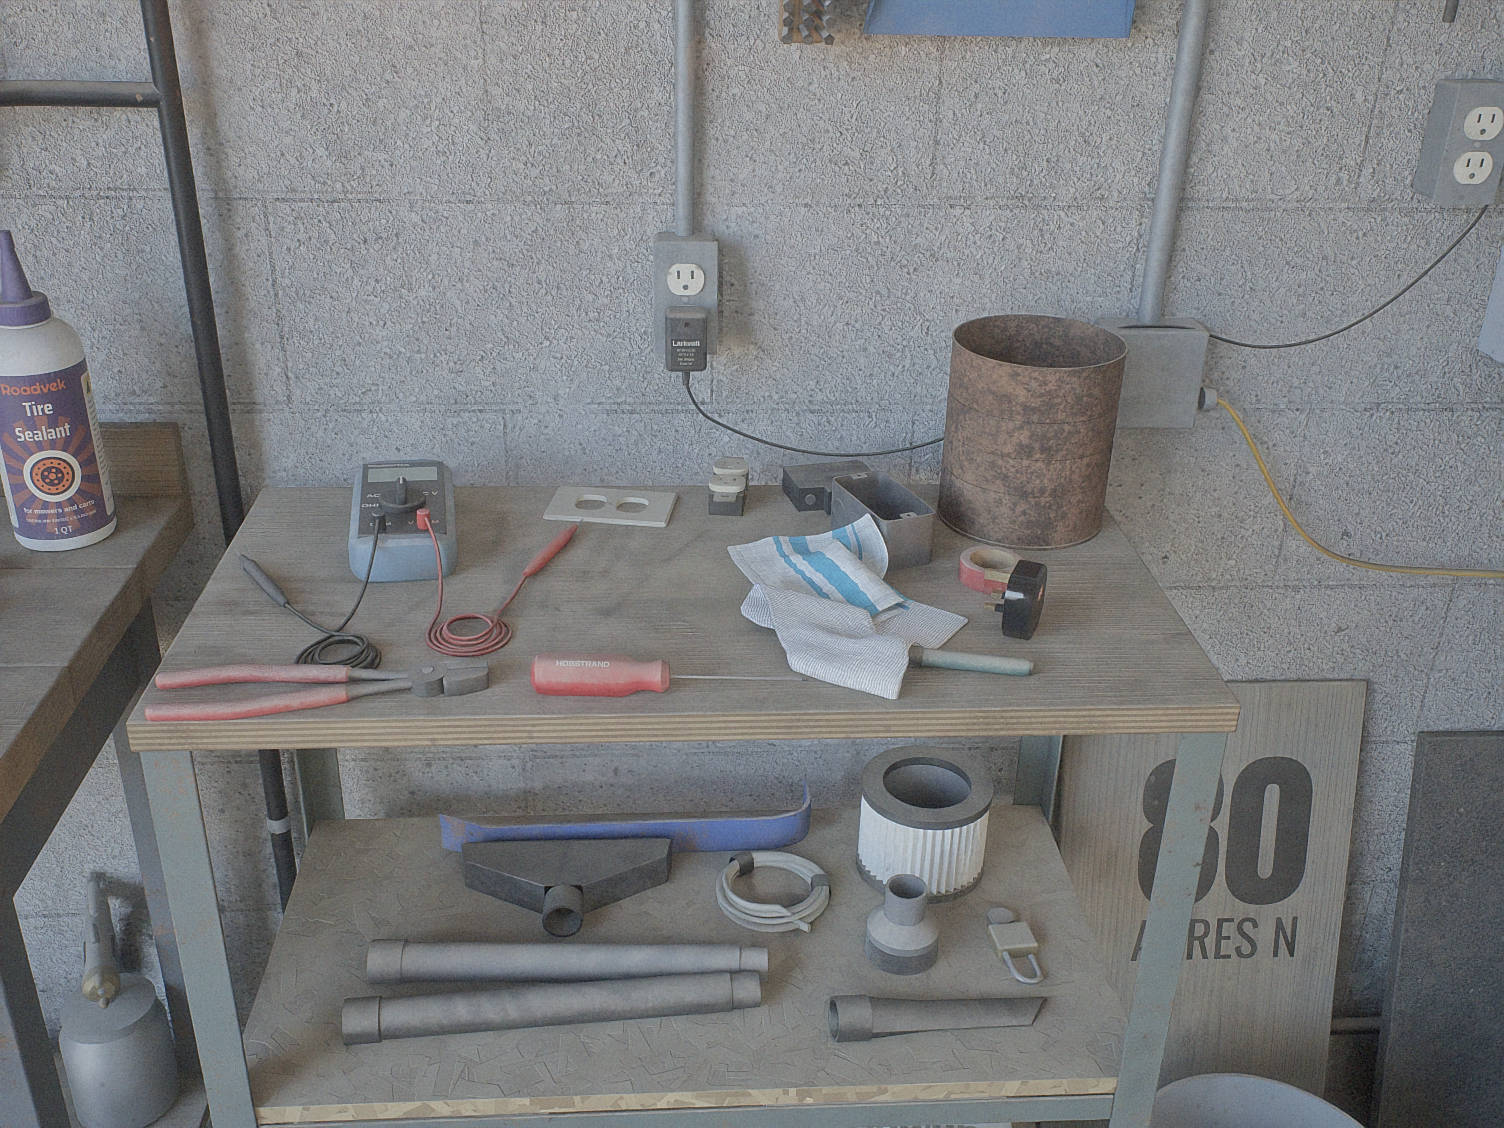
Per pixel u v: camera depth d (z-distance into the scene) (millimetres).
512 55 1275
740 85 1299
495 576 1222
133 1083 1537
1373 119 1353
